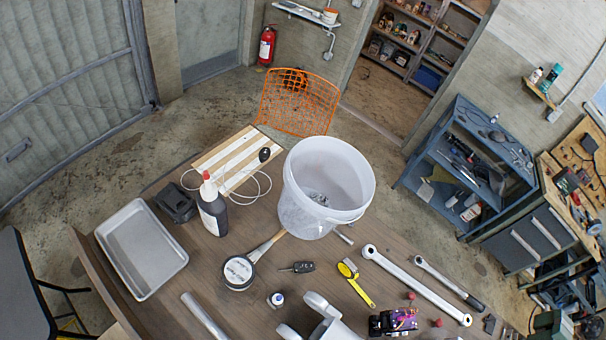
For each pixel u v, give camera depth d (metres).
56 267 1.031
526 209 1.183
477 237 1.597
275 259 0.553
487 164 1.605
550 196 0.980
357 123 2.376
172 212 0.533
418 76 3.096
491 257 1.649
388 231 0.654
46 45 0.897
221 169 0.681
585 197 1.016
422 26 2.874
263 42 2.310
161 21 1.480
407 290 0.549
